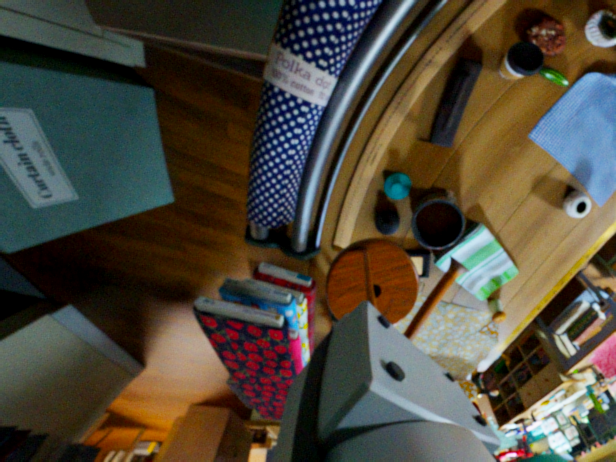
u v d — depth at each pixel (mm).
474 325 776
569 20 176
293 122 92
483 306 726
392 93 190
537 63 195
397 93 192
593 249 767
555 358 2273
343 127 183
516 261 649
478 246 532
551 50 221
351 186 268
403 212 378
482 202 458
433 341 729
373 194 311
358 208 307
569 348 2732
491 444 69
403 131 256
